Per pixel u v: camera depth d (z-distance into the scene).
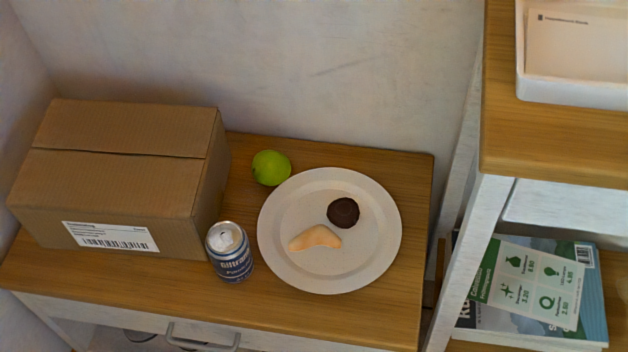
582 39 0.718
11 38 1.044
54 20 1.045
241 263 0.968
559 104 0.673
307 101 1.106
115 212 0.938
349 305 0.998
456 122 1.084
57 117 1.049
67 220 0.976
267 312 0.995
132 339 1.348
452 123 1.088
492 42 0.734
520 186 0.688
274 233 1.063
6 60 1.039
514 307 1.176
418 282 1.017
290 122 1.165
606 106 0.662
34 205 0.950
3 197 1.076
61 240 1.040
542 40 0.719
